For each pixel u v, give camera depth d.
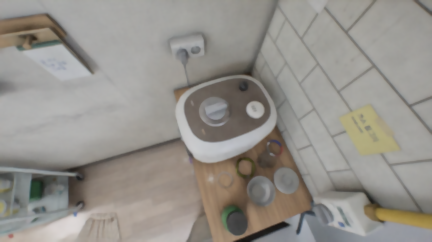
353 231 0.400
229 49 0.695
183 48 0.567
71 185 1.388
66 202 1.222
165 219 1.324
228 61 0.764
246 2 0.527
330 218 0.451
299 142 0.641
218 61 0.742
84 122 0.848
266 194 0.643
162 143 1.524
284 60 0.595
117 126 0.992
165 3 0.455
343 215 0.416
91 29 0.457
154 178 1.439
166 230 1.295
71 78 0.534
